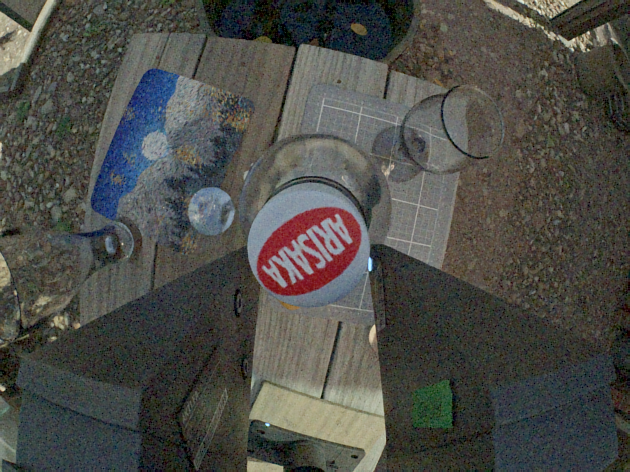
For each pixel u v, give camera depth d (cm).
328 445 42.0
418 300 6.2
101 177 37.1
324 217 7.9
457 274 124.0
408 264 8.9
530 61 119.1
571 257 131.9
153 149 37.6
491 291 126.3
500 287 127.4
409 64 114.9
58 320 110.9
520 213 125.1
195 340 5.1
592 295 136.2
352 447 43.1
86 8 96.5
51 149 102.4
